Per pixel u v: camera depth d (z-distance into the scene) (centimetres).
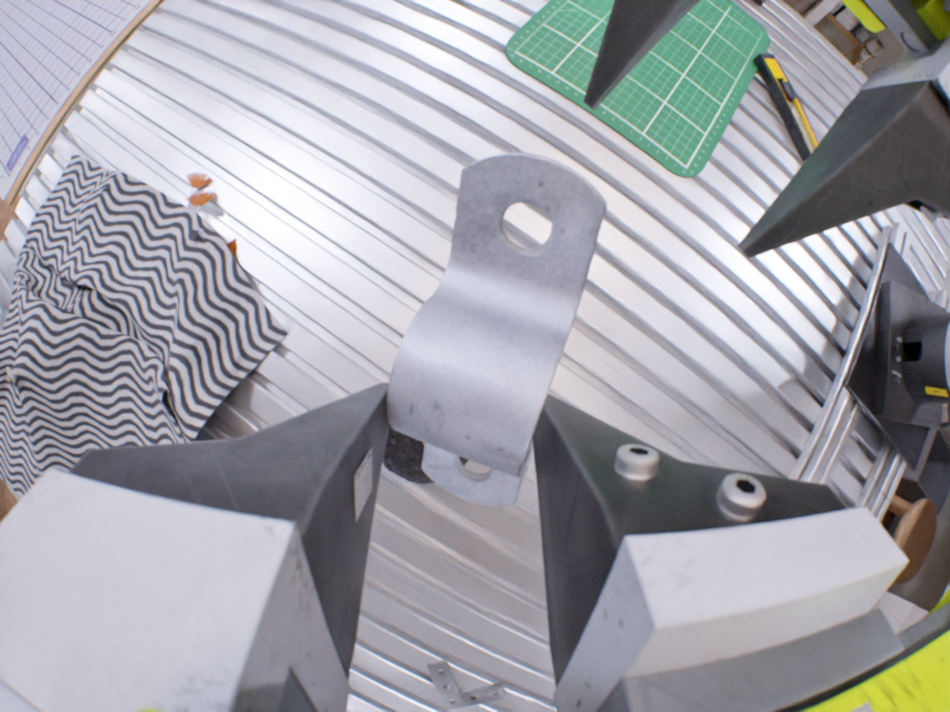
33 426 26.7
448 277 9.8
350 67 34.5
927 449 102.6
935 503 105.8
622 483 5.4
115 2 36.5
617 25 7.2
